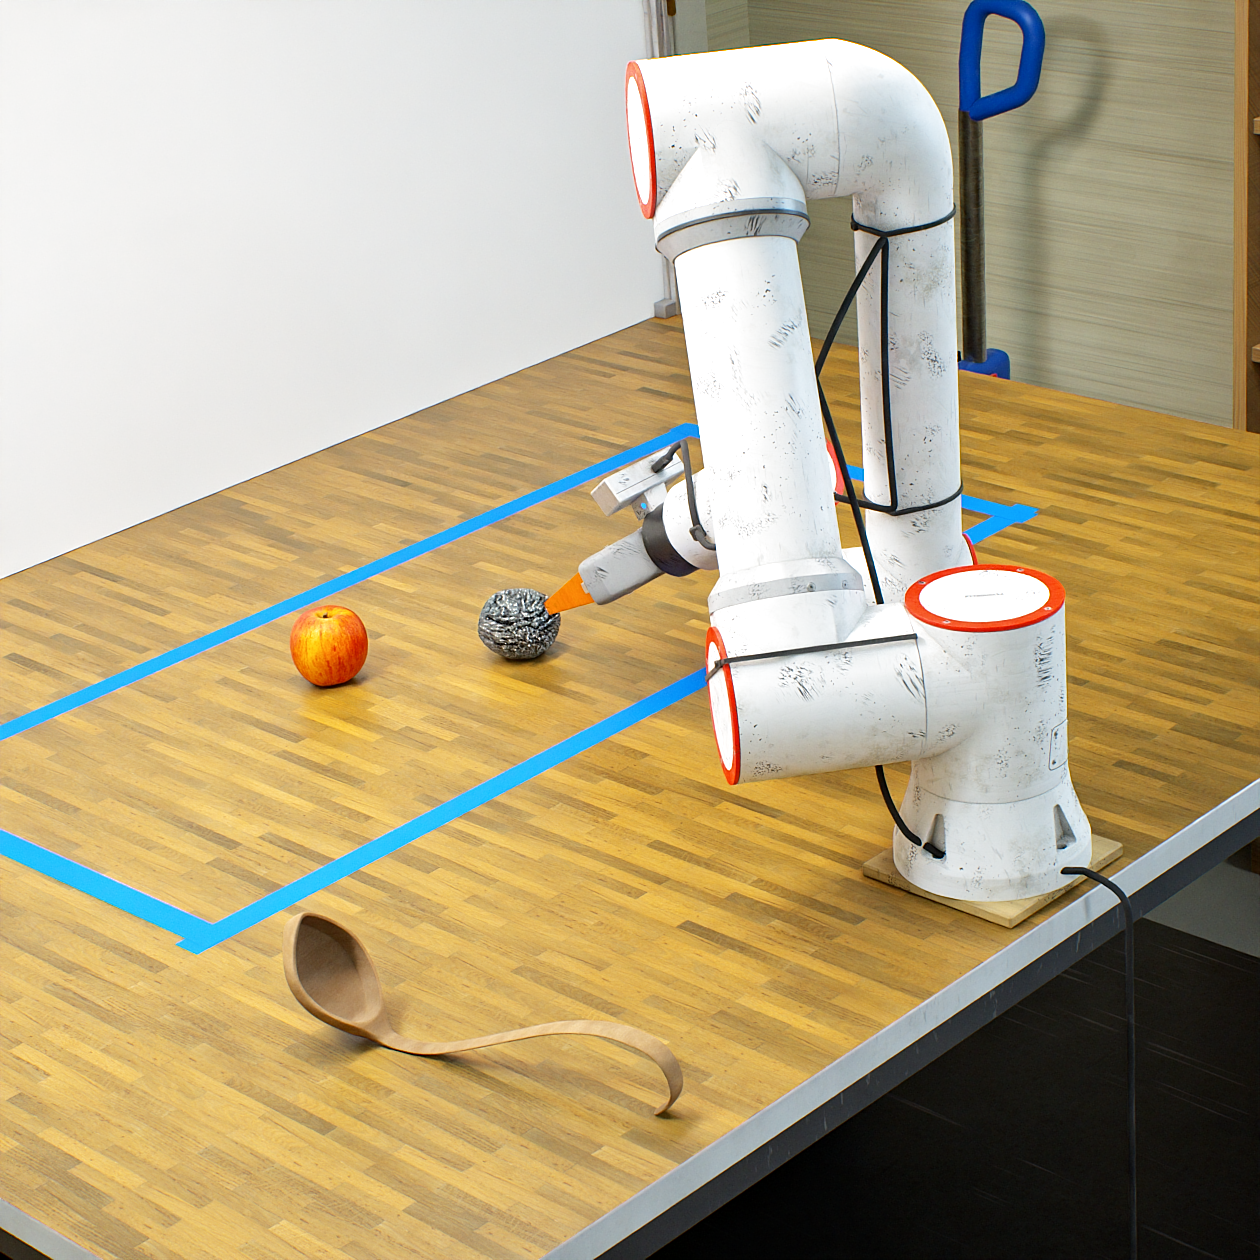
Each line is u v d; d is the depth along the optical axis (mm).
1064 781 2247
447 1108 2054
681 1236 2927
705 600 2812
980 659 2173
